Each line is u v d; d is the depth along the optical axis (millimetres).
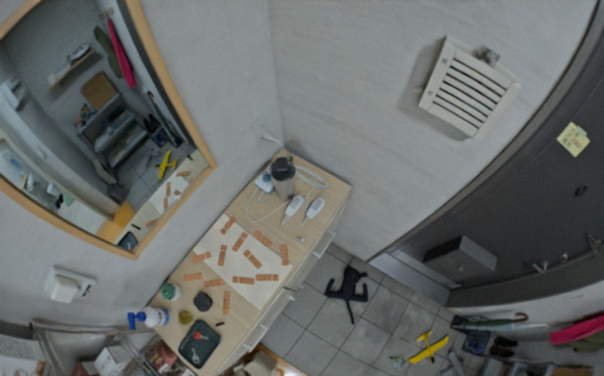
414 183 645
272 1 420
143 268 522
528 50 183
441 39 293
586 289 263
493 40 223
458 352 1118
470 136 401
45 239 201
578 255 370
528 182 461
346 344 1261
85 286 308
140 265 506
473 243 843
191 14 300
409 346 1213
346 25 387
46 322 180
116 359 336
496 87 260
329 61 495
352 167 792
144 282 545
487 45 239
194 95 434
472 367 1011
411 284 1466
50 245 215
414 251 1305
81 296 296
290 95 686
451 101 348
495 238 728
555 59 148
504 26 189
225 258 690
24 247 147
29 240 160
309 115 711
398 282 1485
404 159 599
